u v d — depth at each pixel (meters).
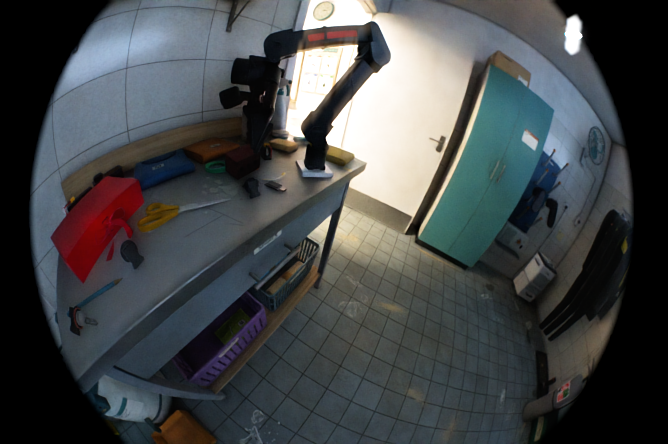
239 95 0.304
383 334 0.984
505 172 1.034
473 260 1.474
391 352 0.888
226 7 0.302
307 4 0.534
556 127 0.702
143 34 0.139
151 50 0.204
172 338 0.202
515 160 0.942
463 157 1.205
